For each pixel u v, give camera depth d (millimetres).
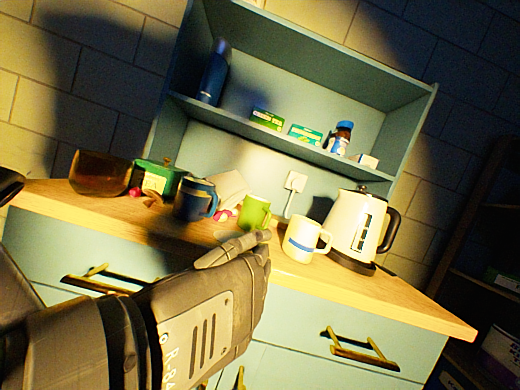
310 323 264
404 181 670
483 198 637
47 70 554
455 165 674
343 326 268
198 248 219
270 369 269
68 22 542
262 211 336
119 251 233
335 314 264
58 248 228
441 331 256
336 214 388
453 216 699
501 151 628
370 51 606
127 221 215
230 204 439
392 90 505
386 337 275
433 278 695
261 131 458
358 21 592
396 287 326
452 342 681
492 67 638
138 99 580
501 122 665
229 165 609
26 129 573
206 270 81
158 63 571
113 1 545
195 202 277
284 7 573
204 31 494
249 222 333
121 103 578
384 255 701
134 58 567
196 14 433
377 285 301
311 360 272
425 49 616
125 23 552
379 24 597
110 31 552
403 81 461
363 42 601
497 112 659
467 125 659
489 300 696
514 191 703
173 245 217
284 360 269
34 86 557
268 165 617
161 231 220
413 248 705
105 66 563
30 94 559
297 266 261
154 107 586
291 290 255
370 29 597
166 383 50
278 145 544
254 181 621
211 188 295
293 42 462
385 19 596
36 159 583
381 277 354
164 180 343
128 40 558
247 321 83
